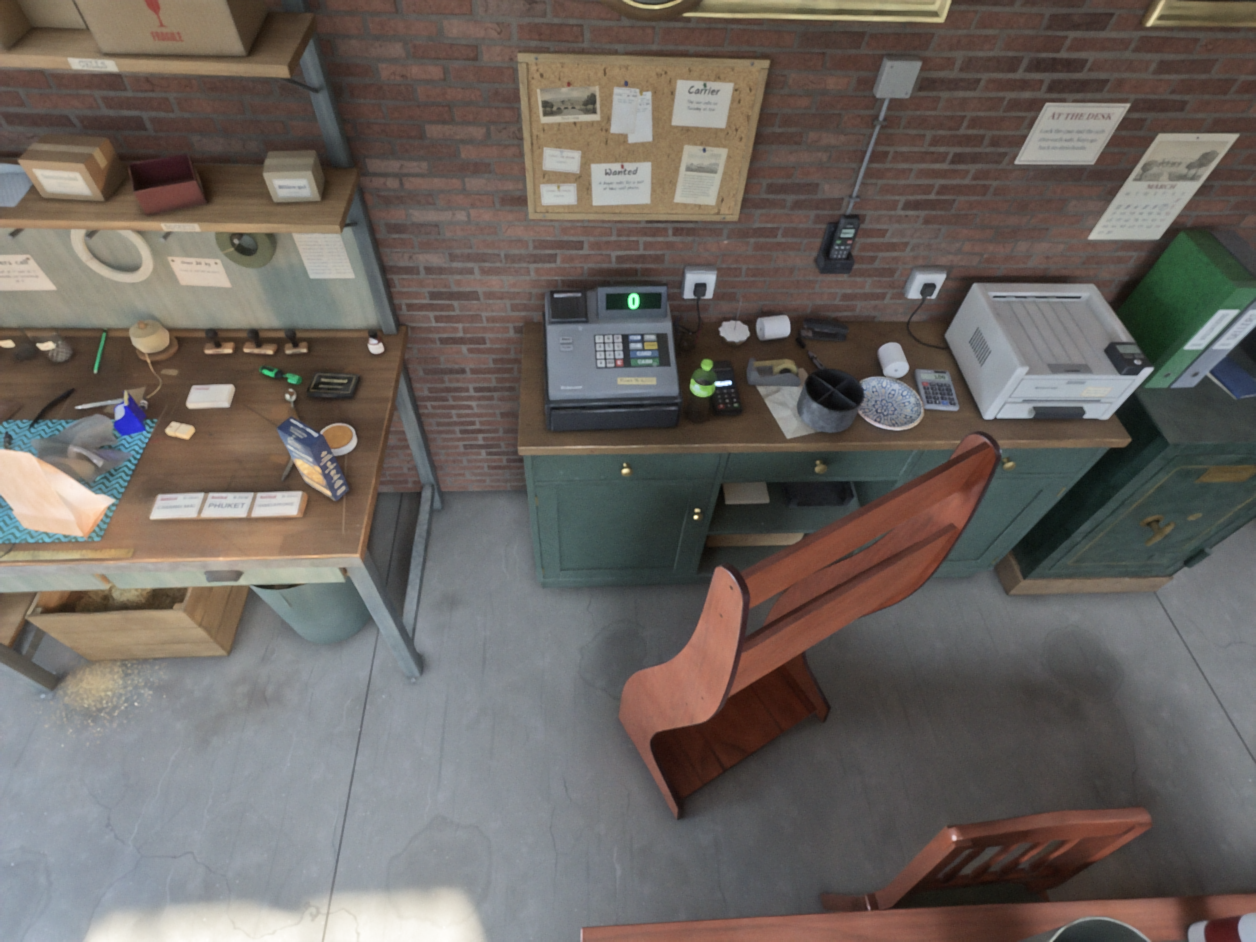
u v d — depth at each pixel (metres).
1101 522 2.252
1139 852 2.115
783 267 2.011
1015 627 2.550
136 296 1.920
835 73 1.591
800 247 1.957
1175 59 1.615
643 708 1.926
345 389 1.881
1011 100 1.661
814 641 1.505
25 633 2.183
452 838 2.046
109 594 2.234
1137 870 2.086
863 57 1.565
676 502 2.110
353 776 2.136
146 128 1.608
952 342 2.095
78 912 1.904
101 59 1.219
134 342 1.891
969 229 1.944
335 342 2.013
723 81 1.574
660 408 1.792
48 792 2.077
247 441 1.777
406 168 1.711
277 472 1.723
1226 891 2.065
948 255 2.010
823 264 1.932
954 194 1.852
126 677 2.291
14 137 1.611
